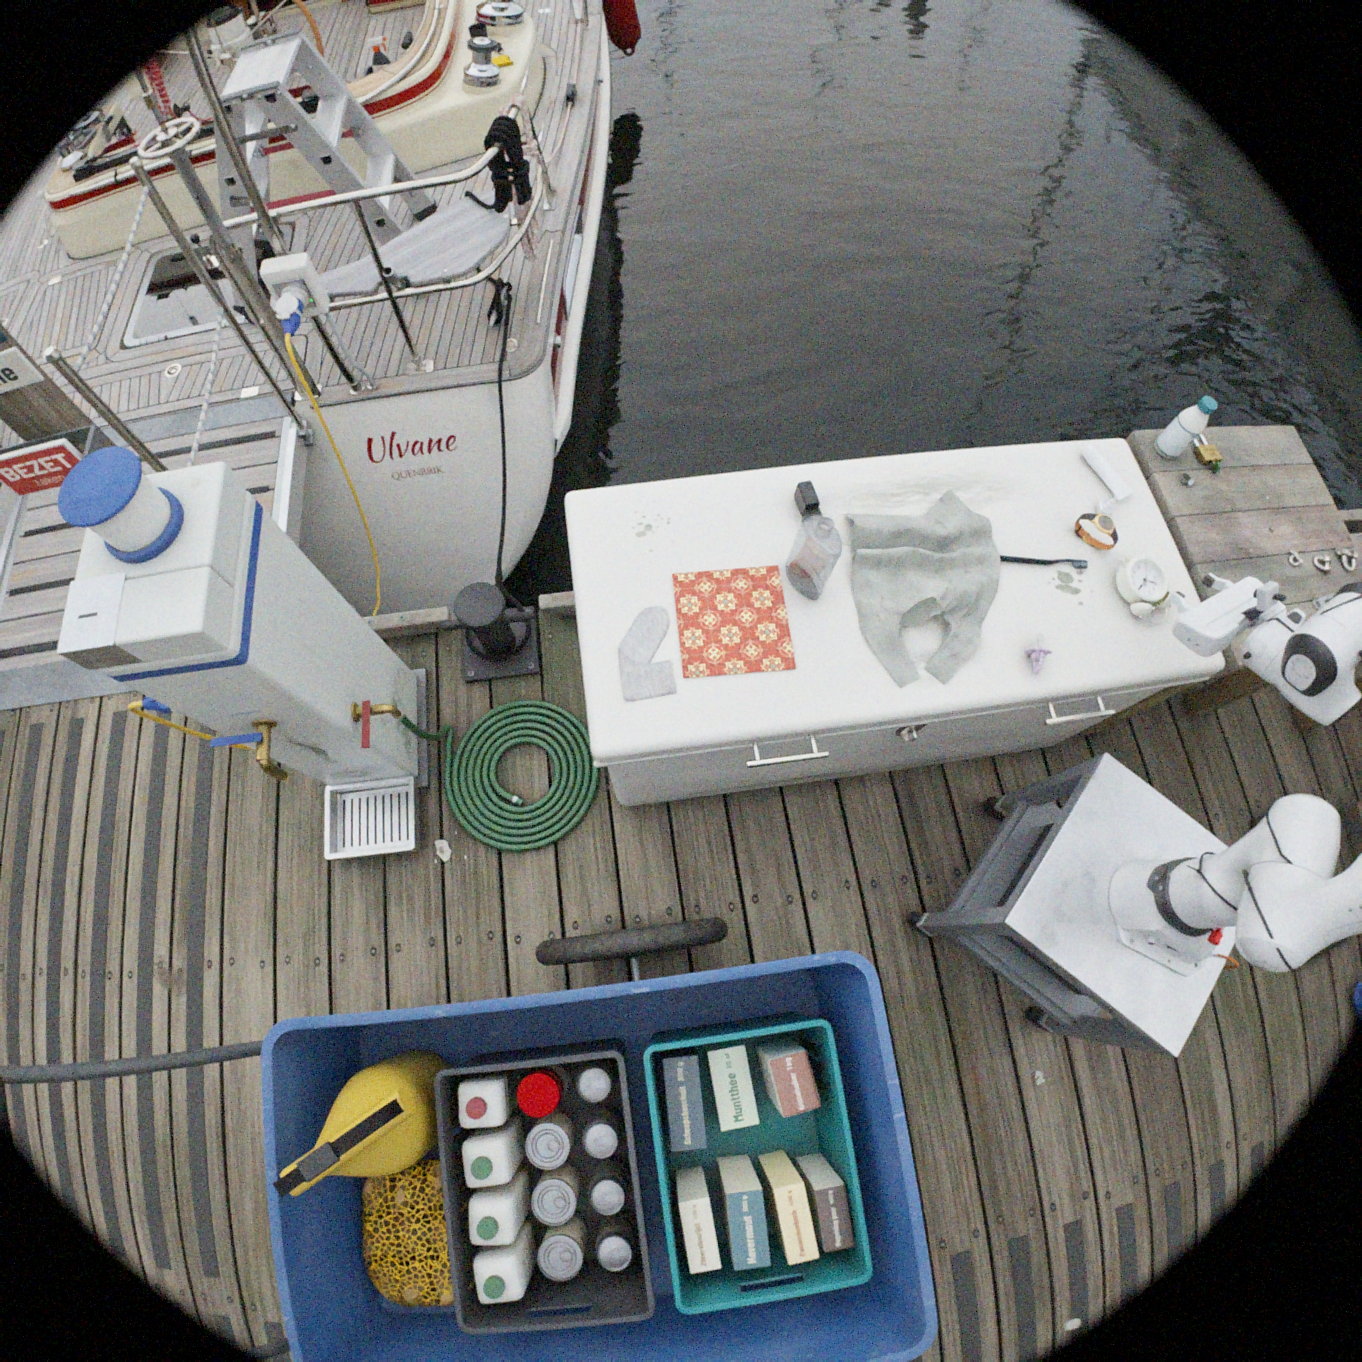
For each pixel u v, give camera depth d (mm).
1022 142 4373
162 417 2165
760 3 5133
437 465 2378
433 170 2617
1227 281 3895
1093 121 4551
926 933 1515
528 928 1596
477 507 2511
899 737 1364
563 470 3324
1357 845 1586
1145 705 1512
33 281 2502
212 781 1724
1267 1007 1482
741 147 4276
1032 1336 1238
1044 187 4173
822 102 4500
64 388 2244
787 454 3347
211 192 2449
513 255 2407
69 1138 1395
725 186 4114
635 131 4353
